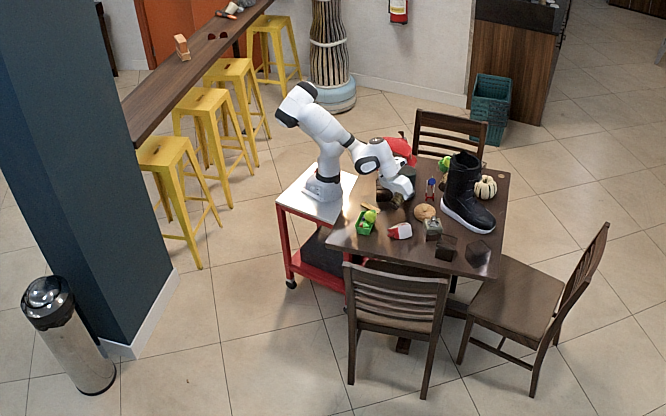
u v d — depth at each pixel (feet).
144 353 9.222
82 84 6.826
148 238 9.227
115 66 18.160
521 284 8.112
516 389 8.310
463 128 9.336
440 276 8.351
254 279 10.536
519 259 10.575
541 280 8.144
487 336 9.189
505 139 13.957
